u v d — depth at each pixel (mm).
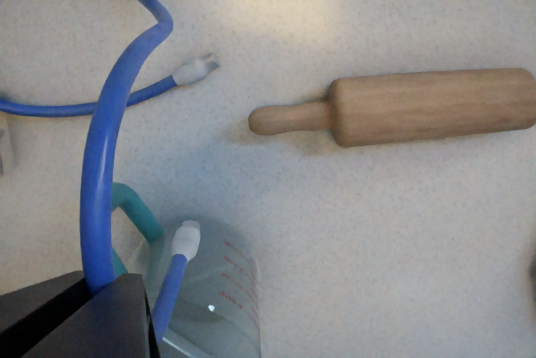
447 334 359
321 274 337
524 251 337
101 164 102
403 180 315
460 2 277
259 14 280
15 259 332
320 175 313
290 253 331
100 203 100
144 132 302
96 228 99
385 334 356
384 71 292
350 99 259
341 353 361
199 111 299
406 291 344
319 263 334
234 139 305
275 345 357
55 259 332
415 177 315
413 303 348
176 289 192
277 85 294
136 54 131
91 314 75
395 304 347
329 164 311
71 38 281
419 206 322
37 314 75
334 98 264
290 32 284
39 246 328
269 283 339
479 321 357
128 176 311
